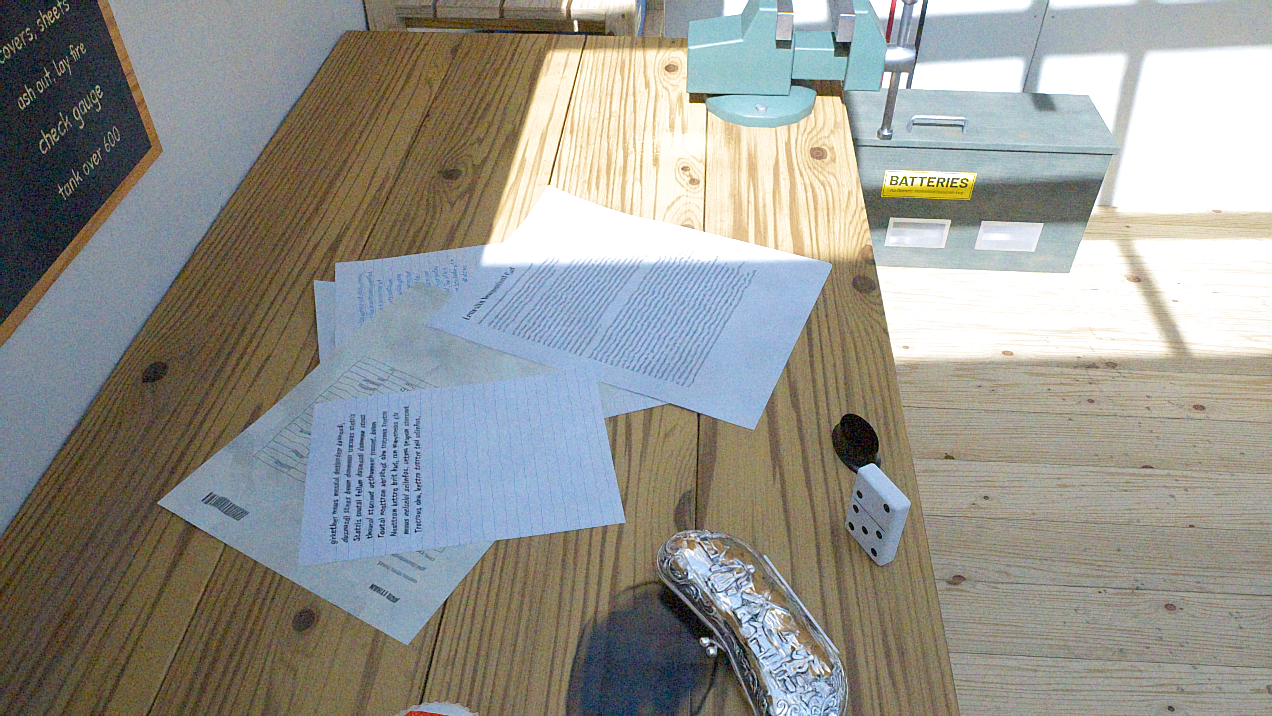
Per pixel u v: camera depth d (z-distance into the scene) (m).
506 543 0.627
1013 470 1.852
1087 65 2.276
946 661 0.562
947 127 2.130
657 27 2.117
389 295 0.813
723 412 0.711
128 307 0.773
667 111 1.051
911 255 2.301
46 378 0.676
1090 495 1.805
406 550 0.621
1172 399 1.991
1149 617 1.611
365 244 0.875
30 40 0.630
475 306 0.799
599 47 1.170
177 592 0.599
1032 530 1.745
